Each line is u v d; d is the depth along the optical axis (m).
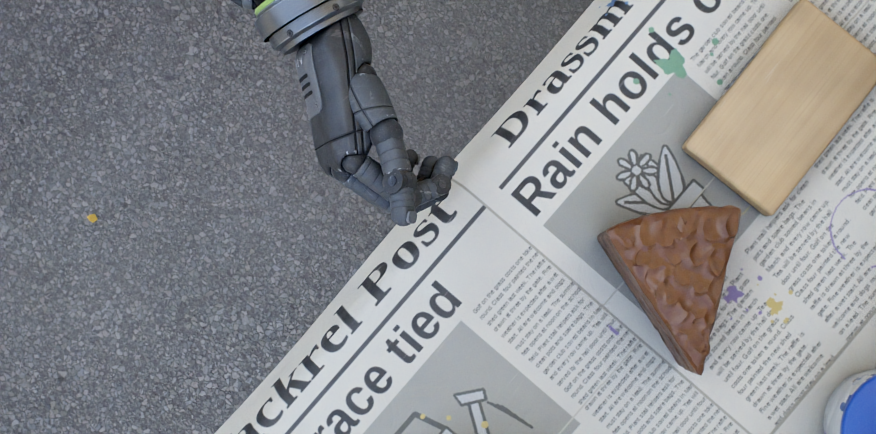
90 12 1.510
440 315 0.794
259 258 1.502
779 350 0.796
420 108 1.511
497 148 0.801
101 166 1.503
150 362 1.496
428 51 1.514
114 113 1.506
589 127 0.799
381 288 0.796
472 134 1.511
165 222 1.502
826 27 0.788
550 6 1.518
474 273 0.795
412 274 0.794
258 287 1.501
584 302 0.795
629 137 0.799
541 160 0.798
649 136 0.800
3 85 1.505
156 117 1.506
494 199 0.797
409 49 1.513
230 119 1.507
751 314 0.796
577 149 0.799
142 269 1.499
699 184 0.799
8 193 1.501
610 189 0.798
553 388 0.793
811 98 0.786
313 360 0.795
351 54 0.672
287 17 0.666
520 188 0.797
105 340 1.496
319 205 1.505
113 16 1.510
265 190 1.505
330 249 1.503
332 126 0.670
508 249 0.796
